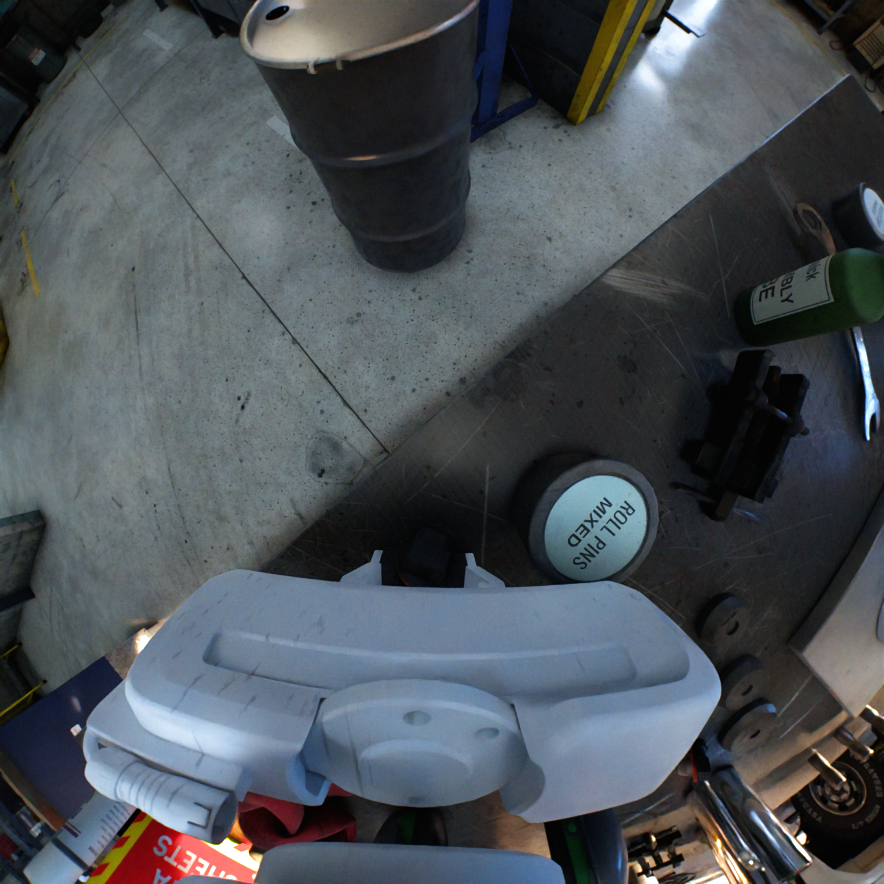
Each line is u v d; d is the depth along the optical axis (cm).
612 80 67.7
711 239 14.1
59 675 152.1
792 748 16.4
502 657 7.9
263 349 105.4
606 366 15.6
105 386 114.6
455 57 30.7
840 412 13.9
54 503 127.1
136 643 105.4
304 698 6.0
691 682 5.1
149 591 122.9
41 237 113.3
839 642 13.5
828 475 14.4
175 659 6.2
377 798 5.9
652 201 87.4
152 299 108.1
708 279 14.4
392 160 47.6
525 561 17.0
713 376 15.0
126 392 113.4
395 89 32.8
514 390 16.2
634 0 35.9
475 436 16.6
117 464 117.5
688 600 16.3
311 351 103.9
